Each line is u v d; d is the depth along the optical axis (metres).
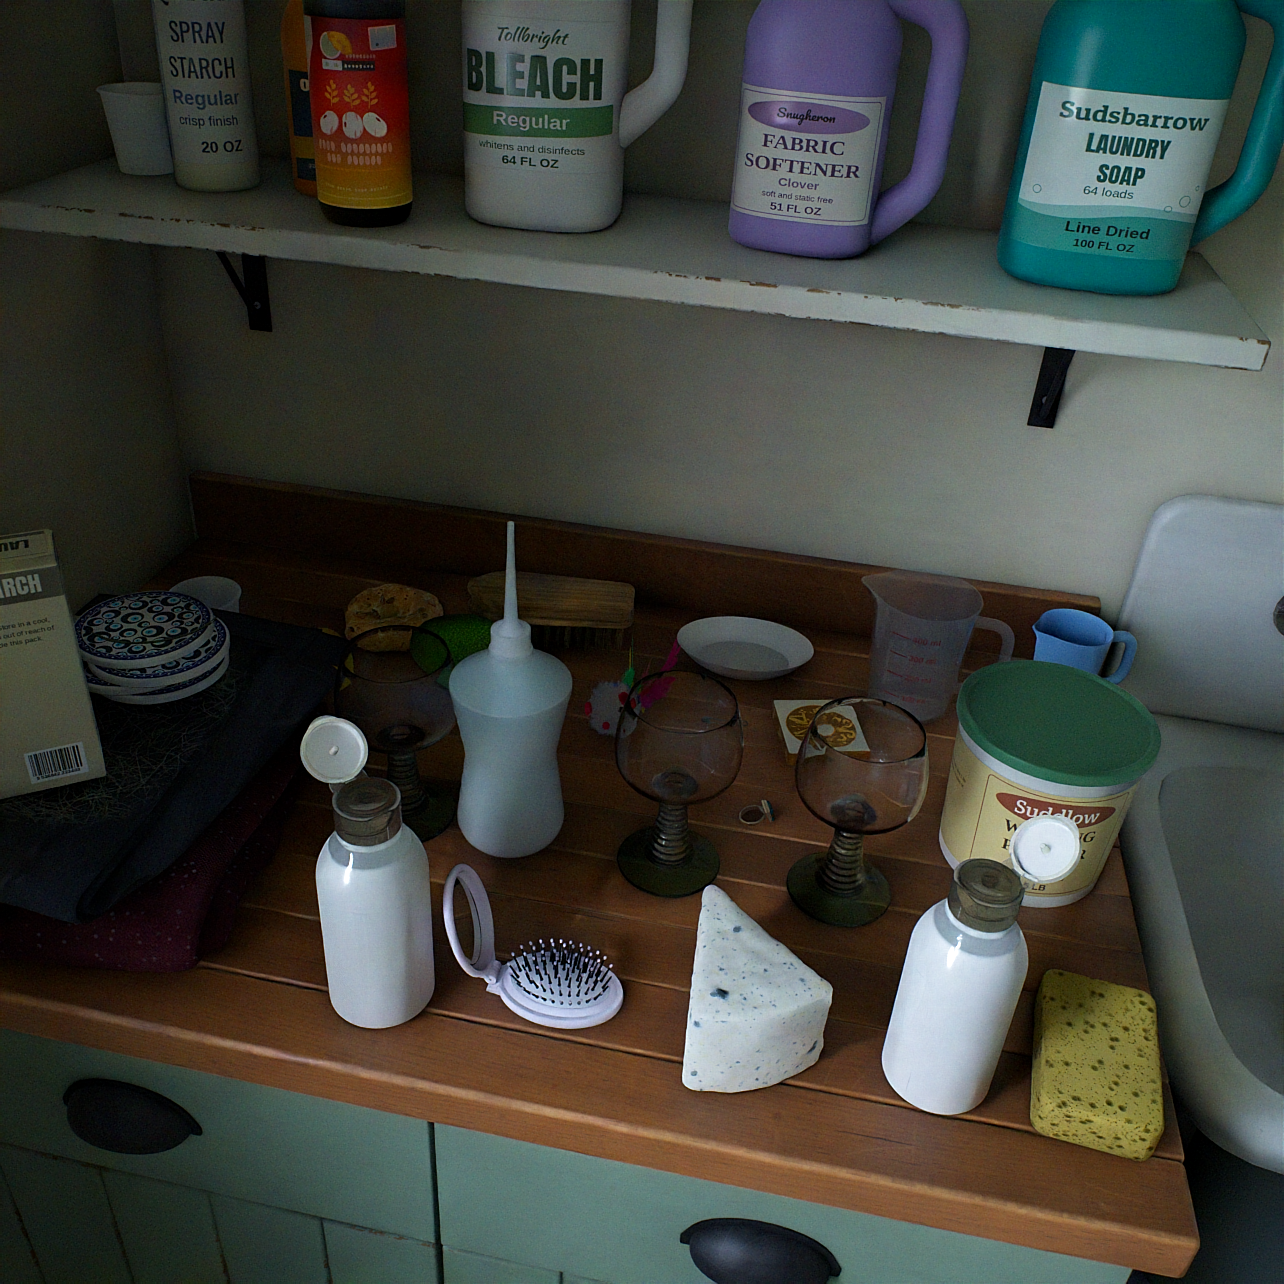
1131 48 0.742
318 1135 0.799
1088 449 1.047
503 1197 0.795
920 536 1.120
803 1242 0.753
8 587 0.697
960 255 0.891
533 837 0.894
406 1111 0.723
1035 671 0.891
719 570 1.155
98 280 1.051
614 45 0.821
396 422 1.164
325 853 0.692
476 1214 0.811
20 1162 0.895
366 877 0.678
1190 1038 0.813
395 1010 0.732
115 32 1.020
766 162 0.830
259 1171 0.836
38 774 0.765
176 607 0.907
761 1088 0.719
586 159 0.848
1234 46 0.740
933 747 1.017
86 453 1.072
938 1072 0.689
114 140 0.953
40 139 0.949
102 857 0.736
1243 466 1.028
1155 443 1.033
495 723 1.010
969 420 1.054
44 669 0.732
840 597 1.145
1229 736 1.115
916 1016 0.682
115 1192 0.890
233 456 1.220
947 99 0.813
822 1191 0.686
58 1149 0.874
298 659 0.939
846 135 0.809
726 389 1.083
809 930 0.830
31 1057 0.819
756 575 1.150
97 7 0.992
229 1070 0.737
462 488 1.188
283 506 1.214
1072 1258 0.714
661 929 0.823
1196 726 1.126
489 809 0.918
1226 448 1.023
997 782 0.820
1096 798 0.801
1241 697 1.111
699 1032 0.684
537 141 0.840
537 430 1.140
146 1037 0.736
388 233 0.852
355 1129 0.788
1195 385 1.001
